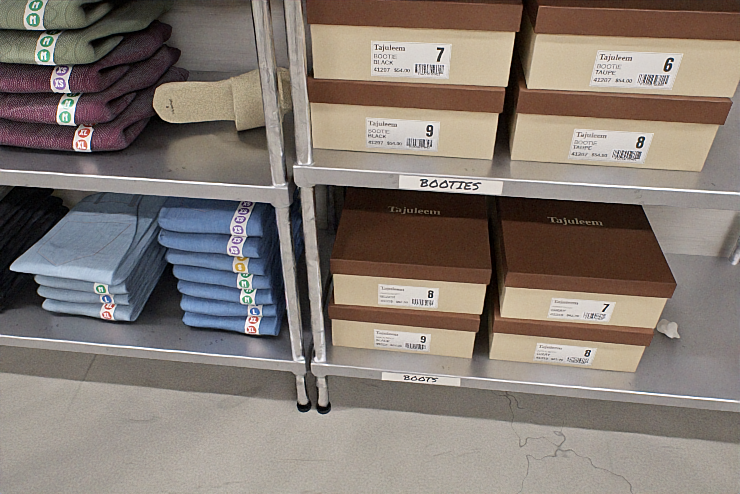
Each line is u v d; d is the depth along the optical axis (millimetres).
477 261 1048
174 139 1030
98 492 1113
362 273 1064
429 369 1144
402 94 848
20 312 1261
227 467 1155
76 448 1186
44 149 1001
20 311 1263
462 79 836
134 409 1260
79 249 1178
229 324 1193
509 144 929
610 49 788
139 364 1357
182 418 1243
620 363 1128
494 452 1183
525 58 868
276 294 1187
